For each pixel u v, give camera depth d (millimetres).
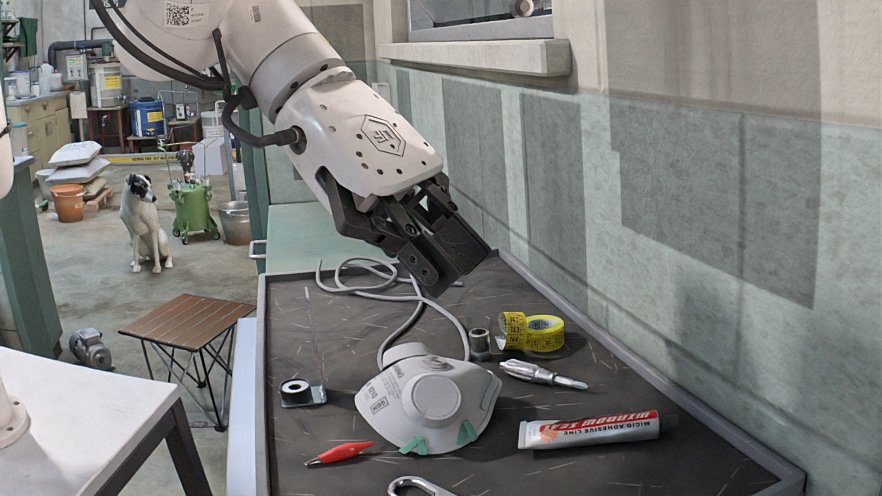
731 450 376
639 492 344
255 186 1976
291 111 449
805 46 348
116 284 2976
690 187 462
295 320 648
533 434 410
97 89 6671
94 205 4435
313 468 377
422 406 410
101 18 380
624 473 368
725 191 422
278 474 364
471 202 1022
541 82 723
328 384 508
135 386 545
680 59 470
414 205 490
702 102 446
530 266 786
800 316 347
